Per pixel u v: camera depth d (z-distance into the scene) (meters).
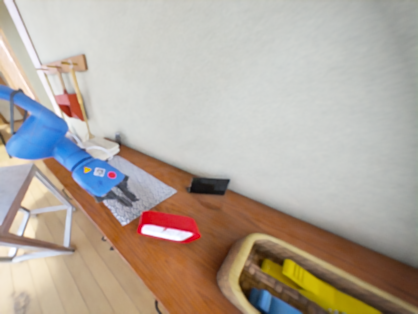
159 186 0.453
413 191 0.202
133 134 0.615
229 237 0.309
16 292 0.792
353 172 0.231
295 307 0.212
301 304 0.214
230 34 0.237
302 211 0.320
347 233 0.285
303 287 0.207
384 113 0.183
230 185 0.415
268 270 0.246
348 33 0.169
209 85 0.303
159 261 0.282
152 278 0.261
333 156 0.236
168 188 0.443
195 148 0.426
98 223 0.364
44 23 0.596
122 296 0.741
